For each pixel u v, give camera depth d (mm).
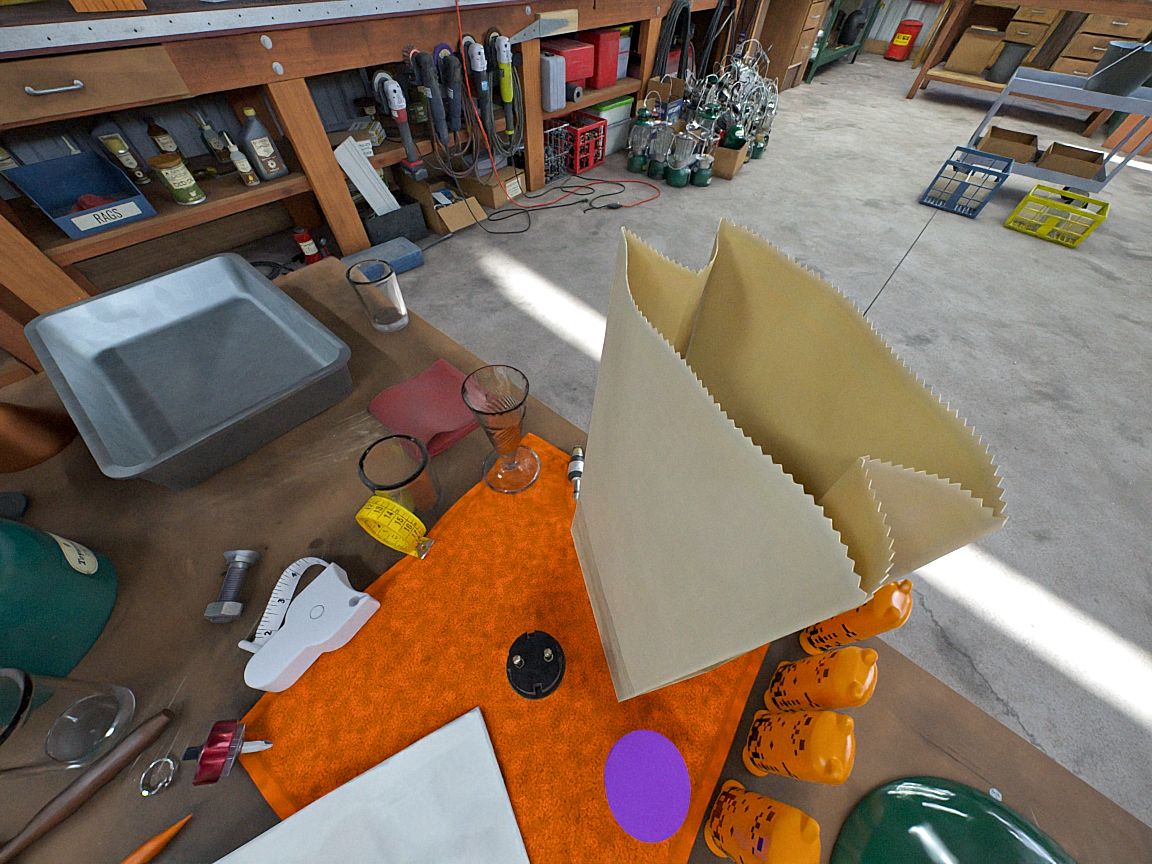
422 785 268
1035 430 1575
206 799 272
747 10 3311
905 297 2101
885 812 275
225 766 261
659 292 161
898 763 299
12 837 258
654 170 2845
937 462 109
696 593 143
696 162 3029
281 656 297
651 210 2592
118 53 1191
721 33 3353
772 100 3086
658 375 127
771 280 158
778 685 303
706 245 2348
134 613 339
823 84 4734
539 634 265
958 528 94
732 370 198
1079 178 2610
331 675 314
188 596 349
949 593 1177
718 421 103
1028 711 1006
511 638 335
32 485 406
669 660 180
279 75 1485
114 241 1427
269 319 569
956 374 1754
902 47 5558
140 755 285
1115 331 1991
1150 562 1260
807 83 4722
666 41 2787
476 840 256
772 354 171
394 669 318
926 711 319
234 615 329
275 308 547
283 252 2130
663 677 191
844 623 292
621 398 164
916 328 1943
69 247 1357
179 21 1234
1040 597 1180
